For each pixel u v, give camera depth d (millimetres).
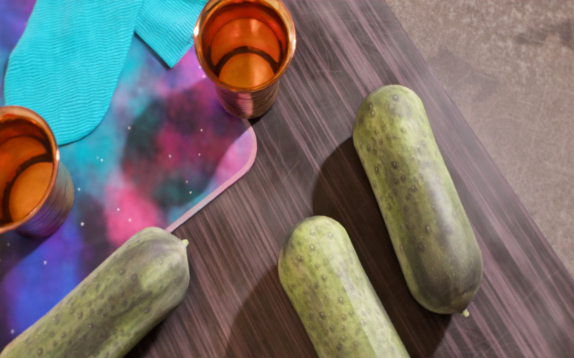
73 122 420
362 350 327
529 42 1270
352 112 428
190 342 378
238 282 390
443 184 357
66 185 392
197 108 426
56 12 448
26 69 431
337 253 344
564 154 1191
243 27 417
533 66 1252
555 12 1293
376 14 453
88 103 424
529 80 1242
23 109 363
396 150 364
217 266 393
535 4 1299
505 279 390
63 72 432
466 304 354
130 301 335
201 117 424
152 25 441
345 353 330
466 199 407
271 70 437
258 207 406
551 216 1152
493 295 387
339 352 332
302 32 448
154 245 344
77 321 328
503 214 404
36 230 382
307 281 342
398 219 365
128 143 418
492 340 378
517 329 380
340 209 405
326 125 424
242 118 423
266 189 410
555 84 1239
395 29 449
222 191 408
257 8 401
